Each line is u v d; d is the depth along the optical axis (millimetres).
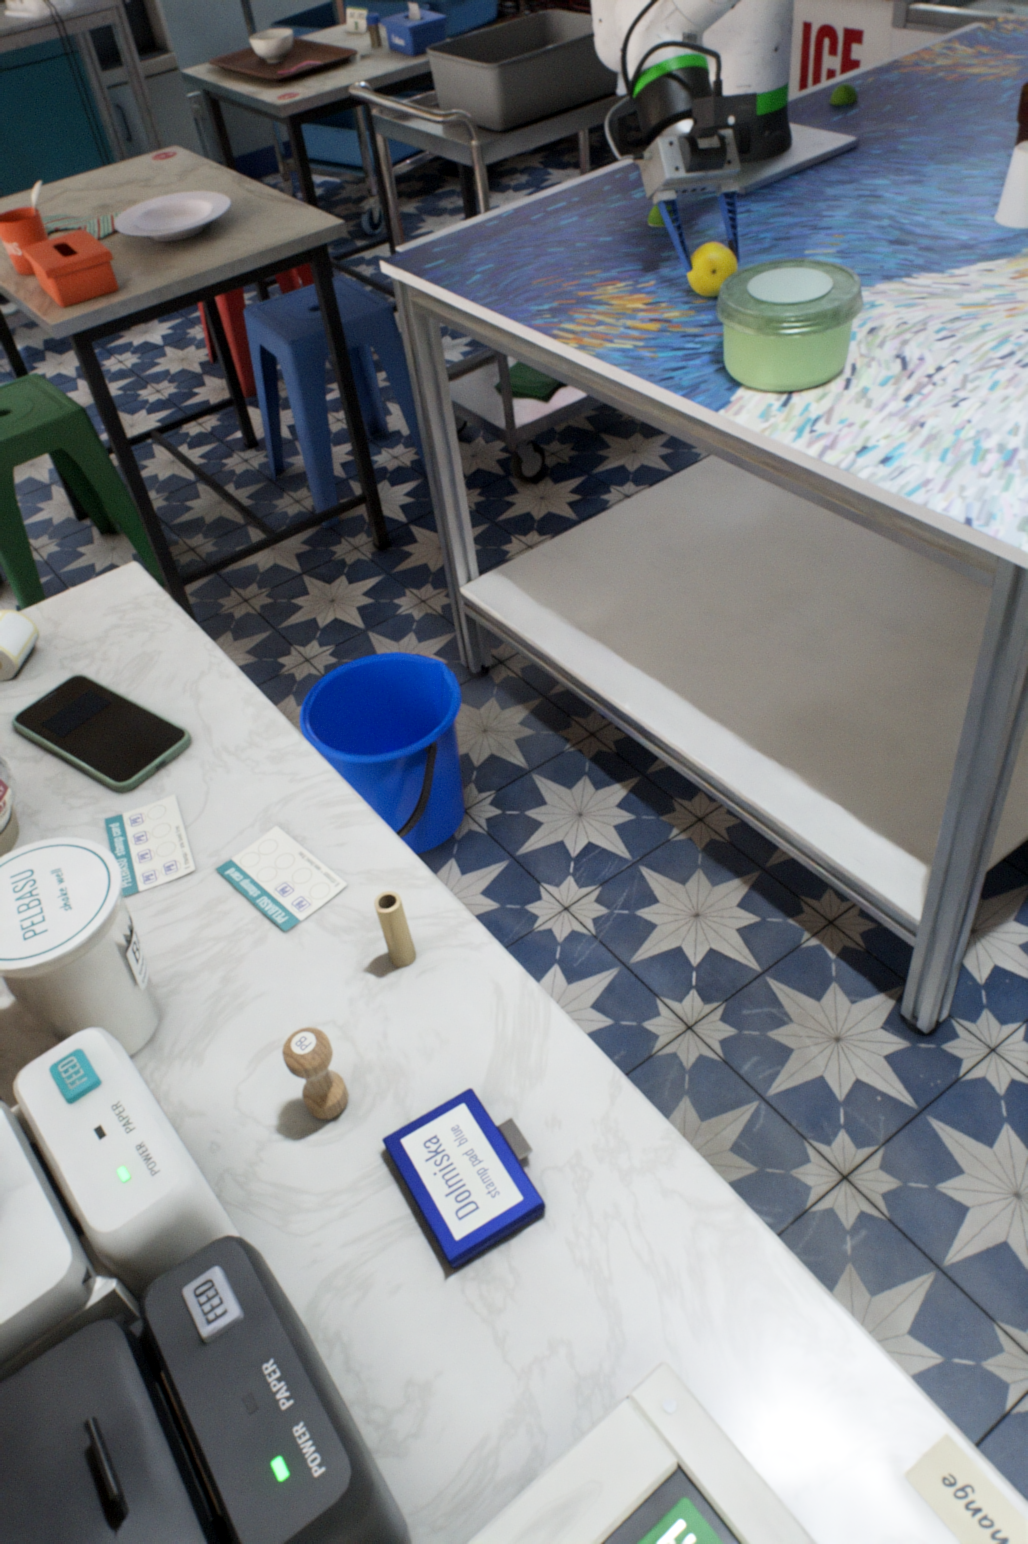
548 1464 529
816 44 3563
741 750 1788
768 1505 469
